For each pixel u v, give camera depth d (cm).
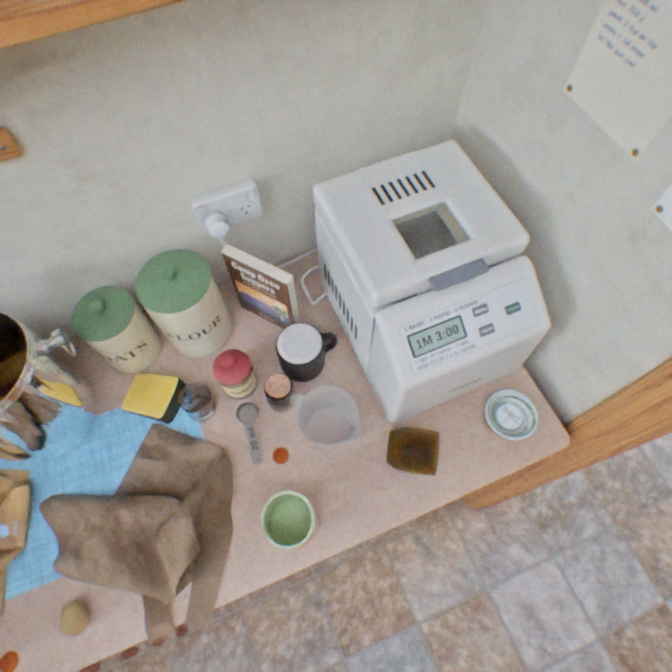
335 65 70.5
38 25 39.3
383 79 76.0
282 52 65.6
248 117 72.3
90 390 91.1
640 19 50.4
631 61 53.1
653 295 61.9
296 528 79.8
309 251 106.6
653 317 63.1
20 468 86.6
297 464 85.5
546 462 100.7
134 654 98.7
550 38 62.6
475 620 148.9
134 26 55.8
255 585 76.7
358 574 156.2
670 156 52.9
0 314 73.9
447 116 88.7
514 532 160.4
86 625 73.2
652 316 63.2
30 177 66.5
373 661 144.9
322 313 99.8
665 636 144.9
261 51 64.3
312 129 79.0
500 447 85.6
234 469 85.5
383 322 68.8
